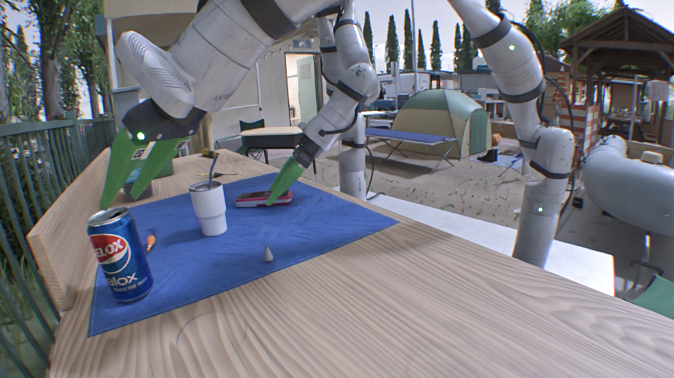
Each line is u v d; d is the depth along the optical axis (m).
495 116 9.999
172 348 0.265
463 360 0.237
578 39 4.664
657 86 2.097
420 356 0.249
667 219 0.973
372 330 0.289
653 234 1.681
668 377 0.144
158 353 0.257
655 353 0.173
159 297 0.347
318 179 3.770
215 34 0.205
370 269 0.399
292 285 0.374
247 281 0.384
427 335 0.274
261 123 4.234
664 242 1.539
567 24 15.418
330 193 0.714
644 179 1.094
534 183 0.556
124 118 0.223
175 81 0.186
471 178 3.453
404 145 5.259
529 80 0.426
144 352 0.256
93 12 9.368
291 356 0.261
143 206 0.701
